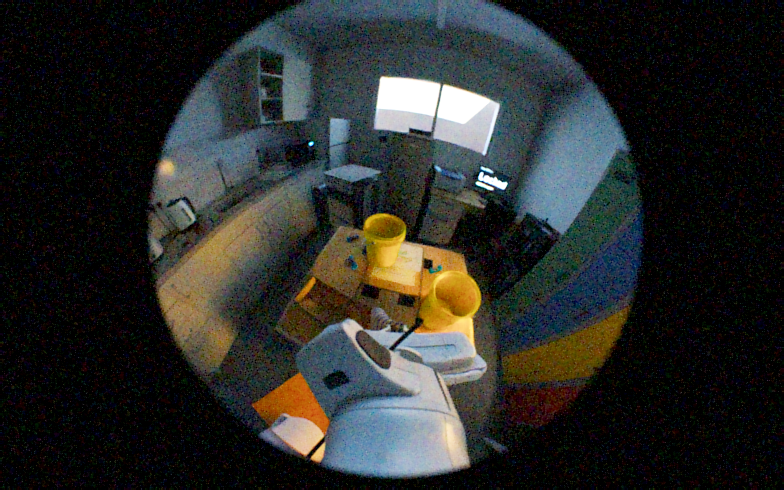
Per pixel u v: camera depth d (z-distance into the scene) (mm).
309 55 838
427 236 1926
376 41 864
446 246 1990
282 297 1056
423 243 1978
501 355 779
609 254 249
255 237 848
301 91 914
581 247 437
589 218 396
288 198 1179
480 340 983
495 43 502
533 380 379
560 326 420
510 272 1152
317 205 1745
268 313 884
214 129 440
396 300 554
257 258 887
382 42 886
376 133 1800
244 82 434
